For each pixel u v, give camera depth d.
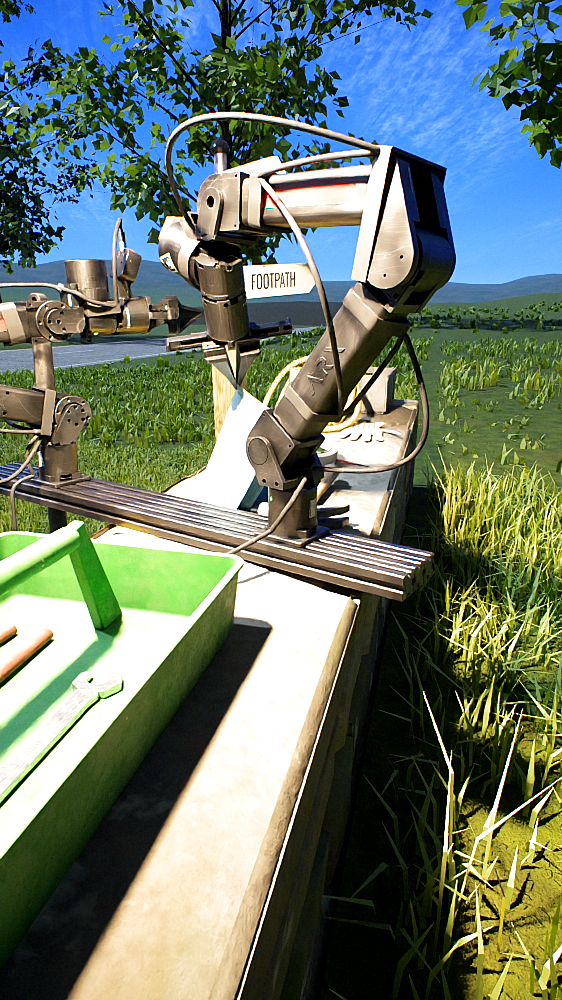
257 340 0.849
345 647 0.614
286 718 0.497
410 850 0.834
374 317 0.621
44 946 0.308
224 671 0.548
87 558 0.562
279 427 0.729
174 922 0.325
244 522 0.839
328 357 0.670
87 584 0.569
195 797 0.405
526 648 1.316
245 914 0.331
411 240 0.565
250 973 0.326
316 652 0.596
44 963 0.300
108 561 0.635
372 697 1.220
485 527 2.004
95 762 0.352
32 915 0.310
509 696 1.161
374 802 0.912
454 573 1.670
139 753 0.416
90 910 0.327
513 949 0.709
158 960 0.306
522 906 0.758
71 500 0.953
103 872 0.350
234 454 0.921
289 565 0.752
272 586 0.750
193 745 0.454
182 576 0.618
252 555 0.780
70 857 0.341
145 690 0.408
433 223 0.633
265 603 0.676
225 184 0.708
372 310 0.623
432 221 0.633
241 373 0.877
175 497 0.946
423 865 0.813
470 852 0.831
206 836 0.378
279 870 0.383
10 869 0.283
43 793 0.302
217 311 0.794
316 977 0.690
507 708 1.128
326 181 0.627
